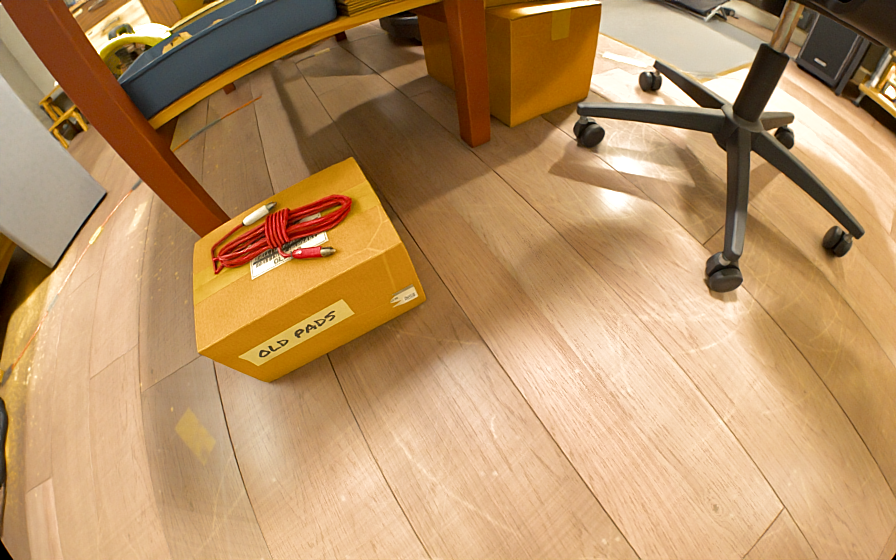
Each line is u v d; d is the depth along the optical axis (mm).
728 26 1026
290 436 365
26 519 249
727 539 233
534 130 622
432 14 461
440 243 497
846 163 507
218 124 868
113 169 914
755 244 428
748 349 347
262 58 340
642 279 426
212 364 429
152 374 428
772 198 473
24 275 692
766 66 316
